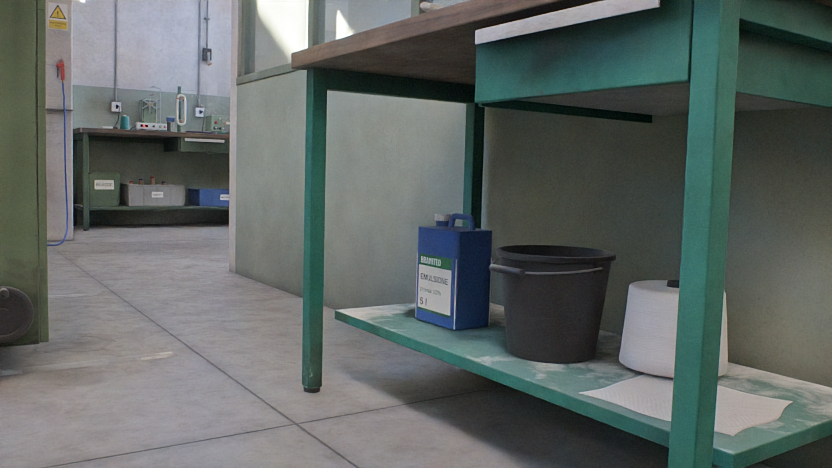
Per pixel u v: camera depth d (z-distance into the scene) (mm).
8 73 1744
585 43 1033
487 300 1718
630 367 1340
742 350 1464
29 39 1763
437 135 2329
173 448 1438
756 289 1436
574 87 1053
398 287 2543
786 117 1376
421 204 2413
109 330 2455
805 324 1354
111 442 1456
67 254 4509
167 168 7172
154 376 1931
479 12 1182
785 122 1378
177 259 4420
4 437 1459
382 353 2256
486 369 1377
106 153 6842
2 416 1581
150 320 2638
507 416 1692
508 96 1173
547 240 1926
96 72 6732
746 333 1456
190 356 2150
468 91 2020
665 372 1287
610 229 1746
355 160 2778
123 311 2786
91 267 3964
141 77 6961
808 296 1349
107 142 6839
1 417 1574
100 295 3115
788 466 1385
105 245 5084
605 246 1760
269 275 3507
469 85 2020
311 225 1792
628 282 1704
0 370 1919
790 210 1374
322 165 1795
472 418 1672
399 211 2527
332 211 2945
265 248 3541
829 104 1087
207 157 7386
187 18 7156
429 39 1361
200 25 7215
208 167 7401
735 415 1109
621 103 1278
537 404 1787
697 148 886
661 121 1616
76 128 6216
